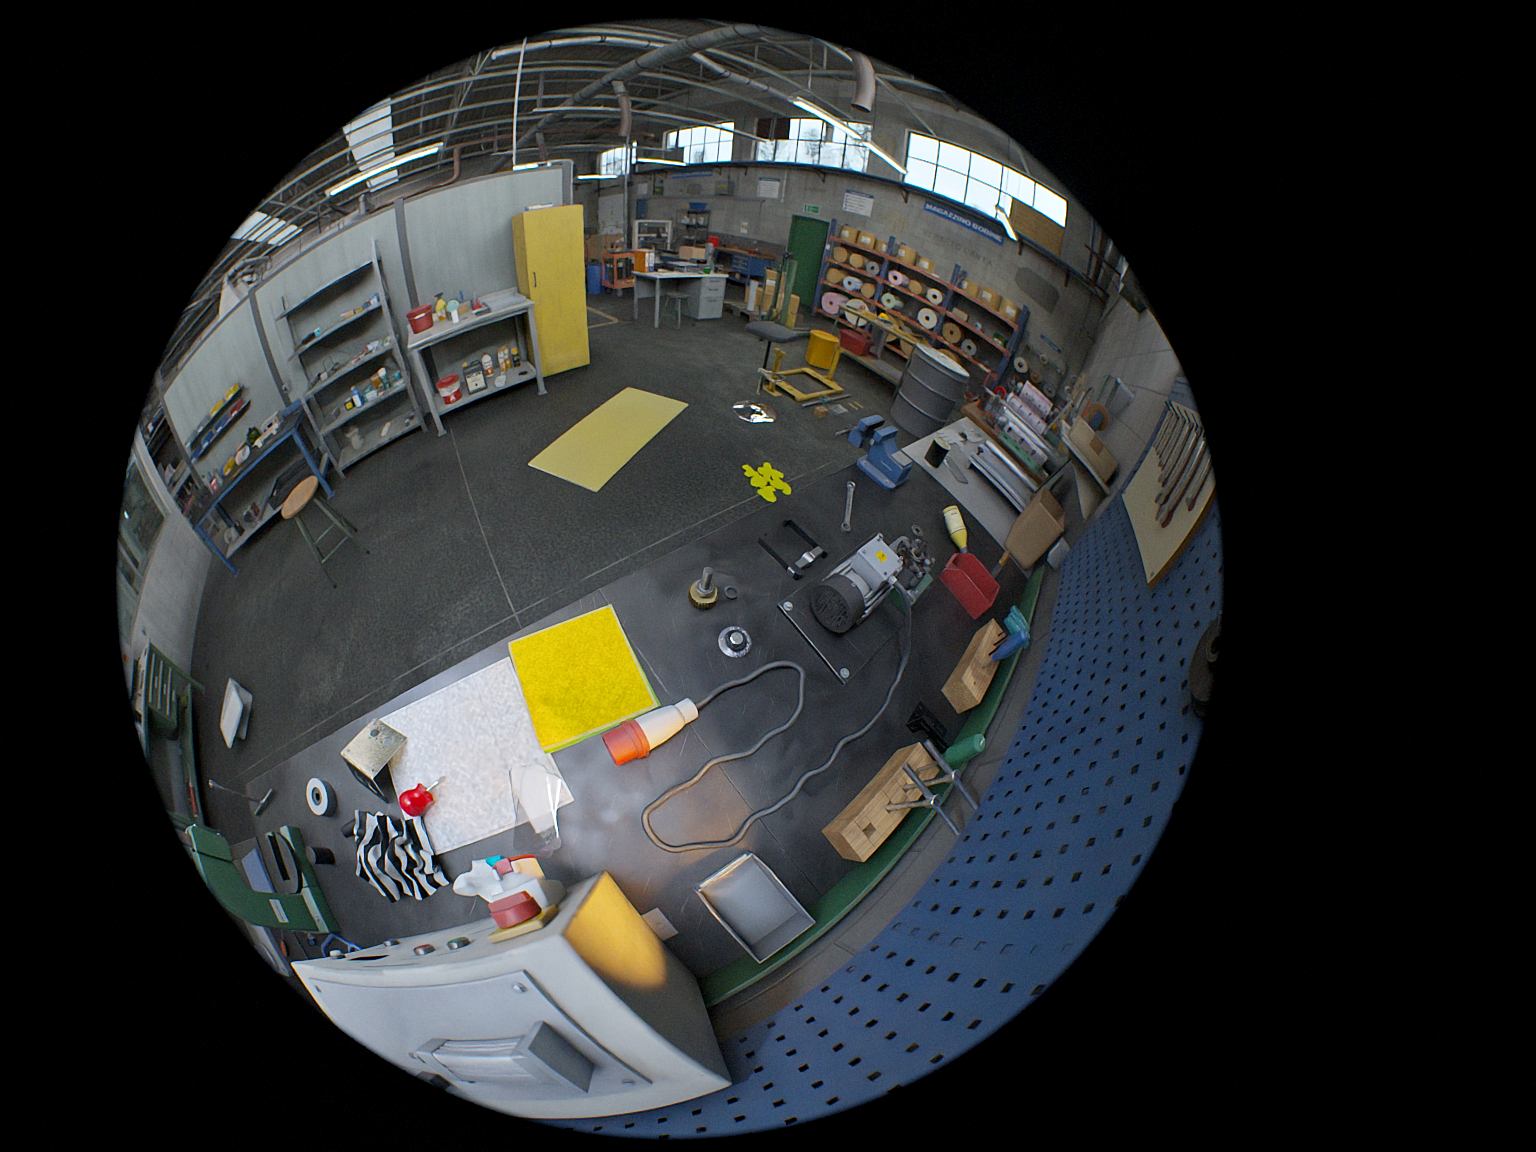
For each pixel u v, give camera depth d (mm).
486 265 2029
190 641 1022
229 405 999
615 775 528
